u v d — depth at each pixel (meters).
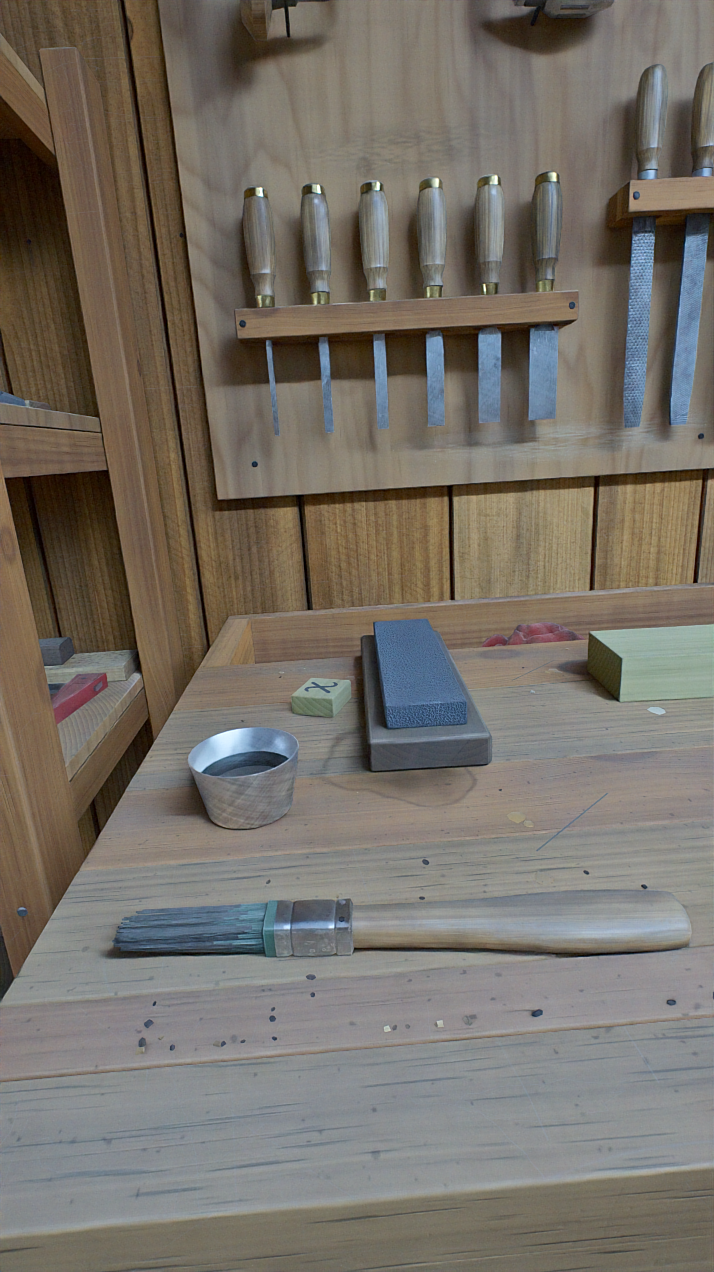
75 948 0.259
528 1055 0.202
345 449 0.766
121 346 0.673
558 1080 0.194
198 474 0.783
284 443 0.760
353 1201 0.167
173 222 0.706
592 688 0.493
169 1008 0.228
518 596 0.799
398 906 0.252
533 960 0.240
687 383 0.744
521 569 0.837
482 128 0.680
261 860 0.308
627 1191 0.170
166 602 0.772
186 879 0.298
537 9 0.636
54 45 0.656
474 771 0.379
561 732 0.423
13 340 0.731
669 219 0.695
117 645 0.839
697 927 0.250
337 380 0.743
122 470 0.707
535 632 0.699
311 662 0.596
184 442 0.772
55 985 0.241
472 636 0.797
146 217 0.703
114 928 0.269
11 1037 0.220
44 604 0.819
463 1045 0.207
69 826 0.463
